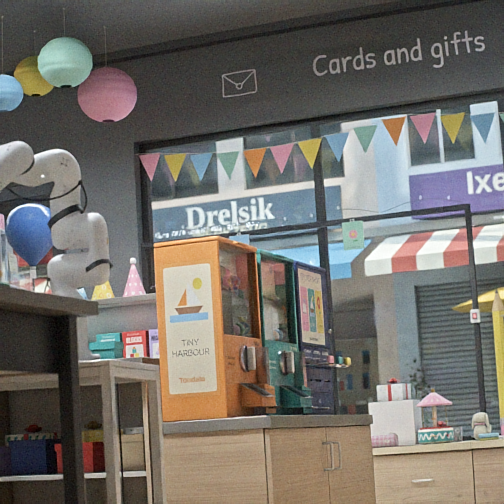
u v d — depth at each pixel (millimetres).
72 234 3685
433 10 7571
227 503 4413
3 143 8543
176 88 8122
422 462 6639
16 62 8402
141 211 8195
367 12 7719
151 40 8145
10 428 5408
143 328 5237
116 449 3435
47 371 3182
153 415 3784
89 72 7373
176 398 4534
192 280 4560
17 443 4893
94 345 4771
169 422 4519
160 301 4596
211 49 8064
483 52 7435
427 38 7566
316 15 7835
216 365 4493
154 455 3769
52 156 3675
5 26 7671
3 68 8511
